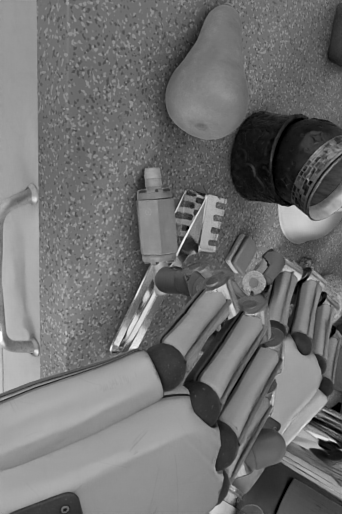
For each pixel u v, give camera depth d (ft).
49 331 1.388
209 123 1.310
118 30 1.231
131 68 1.287
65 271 1.288
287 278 1.291
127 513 0.571
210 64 1.265
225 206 1.708
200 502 0.624
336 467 1.445
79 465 0.532
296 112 1.893
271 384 0.814
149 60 1.323
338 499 1.456
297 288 1.344
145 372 0.549
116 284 1.423
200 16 1.420
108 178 1.315
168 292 0.820
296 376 1.198
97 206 1.310
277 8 1.665
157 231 1.342
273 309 1.235
